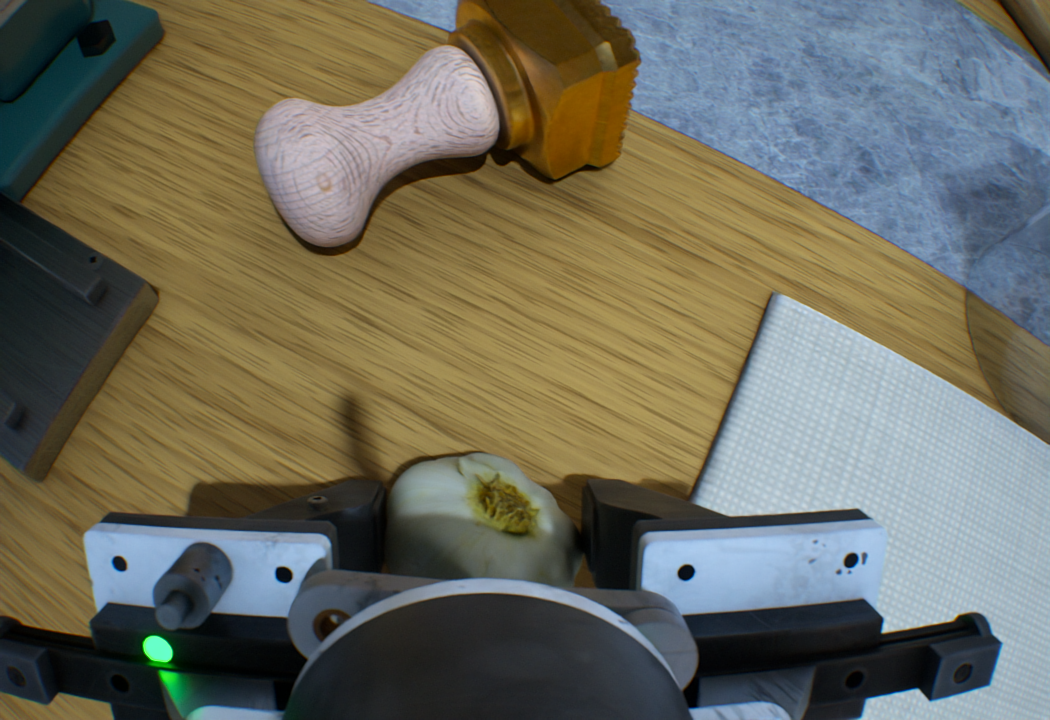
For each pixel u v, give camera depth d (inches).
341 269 9.31
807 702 4.44
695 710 3.89
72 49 9.68
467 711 2.61
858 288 9.86
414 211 9.71
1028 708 7.57
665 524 4.97
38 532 7.72
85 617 7.43
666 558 4.70
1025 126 11.64
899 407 9.05
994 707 7.59
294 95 10.30
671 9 11.57
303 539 4.65
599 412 8.88
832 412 8.97
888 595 8.11
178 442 8.31
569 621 3.43
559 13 8.24
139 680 4.30
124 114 10.00
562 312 9.33
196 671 4.30
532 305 9.33
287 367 8.77
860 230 10.24
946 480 8.71
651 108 10.68
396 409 8.69
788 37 11.61
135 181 9.58
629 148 10.38
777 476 8.62
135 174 9.62
